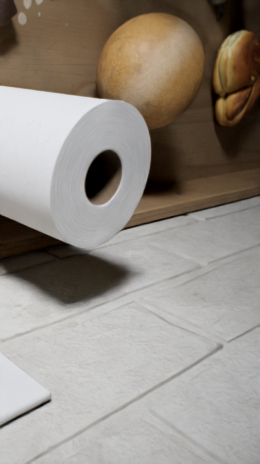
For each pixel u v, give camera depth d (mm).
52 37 562
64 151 313
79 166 328
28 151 332
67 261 516
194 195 755
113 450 263
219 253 570
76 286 458
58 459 260
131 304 429
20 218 373
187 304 439
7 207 373
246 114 836
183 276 510
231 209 768
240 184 853
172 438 276
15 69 544
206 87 800
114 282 473
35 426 276
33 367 329
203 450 274
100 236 370
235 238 628
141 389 316
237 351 369
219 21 760
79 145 321
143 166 376
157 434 277
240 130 921
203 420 292
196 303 442
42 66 567
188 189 793
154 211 663
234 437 281
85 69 613
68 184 327
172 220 692
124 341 369
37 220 349
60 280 469
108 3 601
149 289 472
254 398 316
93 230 362
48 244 544
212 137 866
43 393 290
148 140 368
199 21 729
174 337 380
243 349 372
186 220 696
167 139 780
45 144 321
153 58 550
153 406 301
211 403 307
